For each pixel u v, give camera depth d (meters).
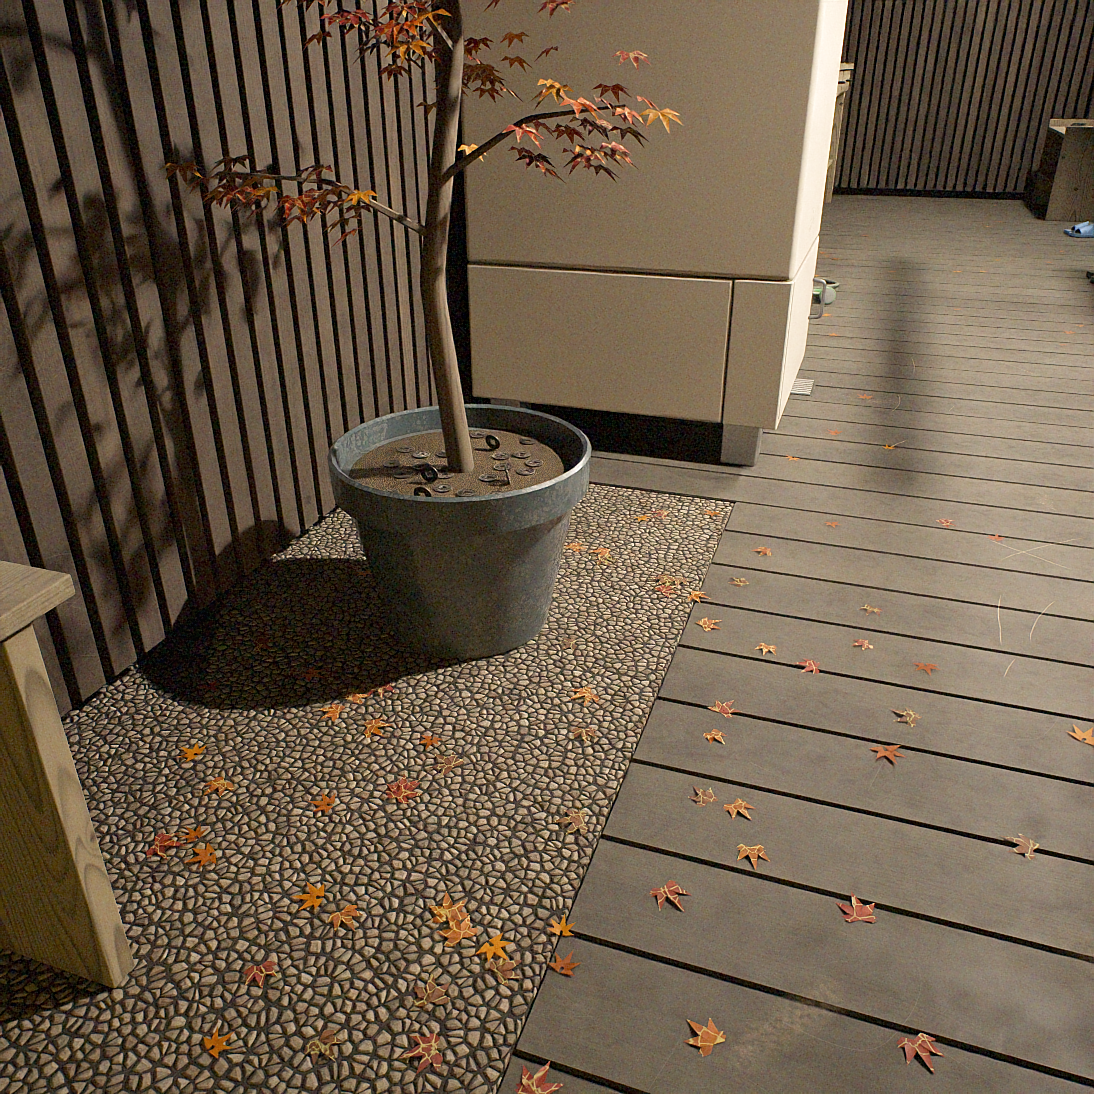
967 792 1.170
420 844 1.100
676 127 1.849
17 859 0.882
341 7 1.604
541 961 0.955
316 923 1.000
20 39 1.035
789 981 0.931
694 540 1.799
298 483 1.695
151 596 1.367
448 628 1.401
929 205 6.007
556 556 1.430
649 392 2.108
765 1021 0.893
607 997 0.917
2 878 0.908
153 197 1.257
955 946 0.966
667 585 1.643
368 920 1.003
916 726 1.287
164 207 1.279
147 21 1.207
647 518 1.888
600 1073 0.848
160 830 1.124
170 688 1.382
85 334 1.181
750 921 0.997
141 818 1.142
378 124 1.766
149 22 1.207
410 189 1.920
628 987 0.927
